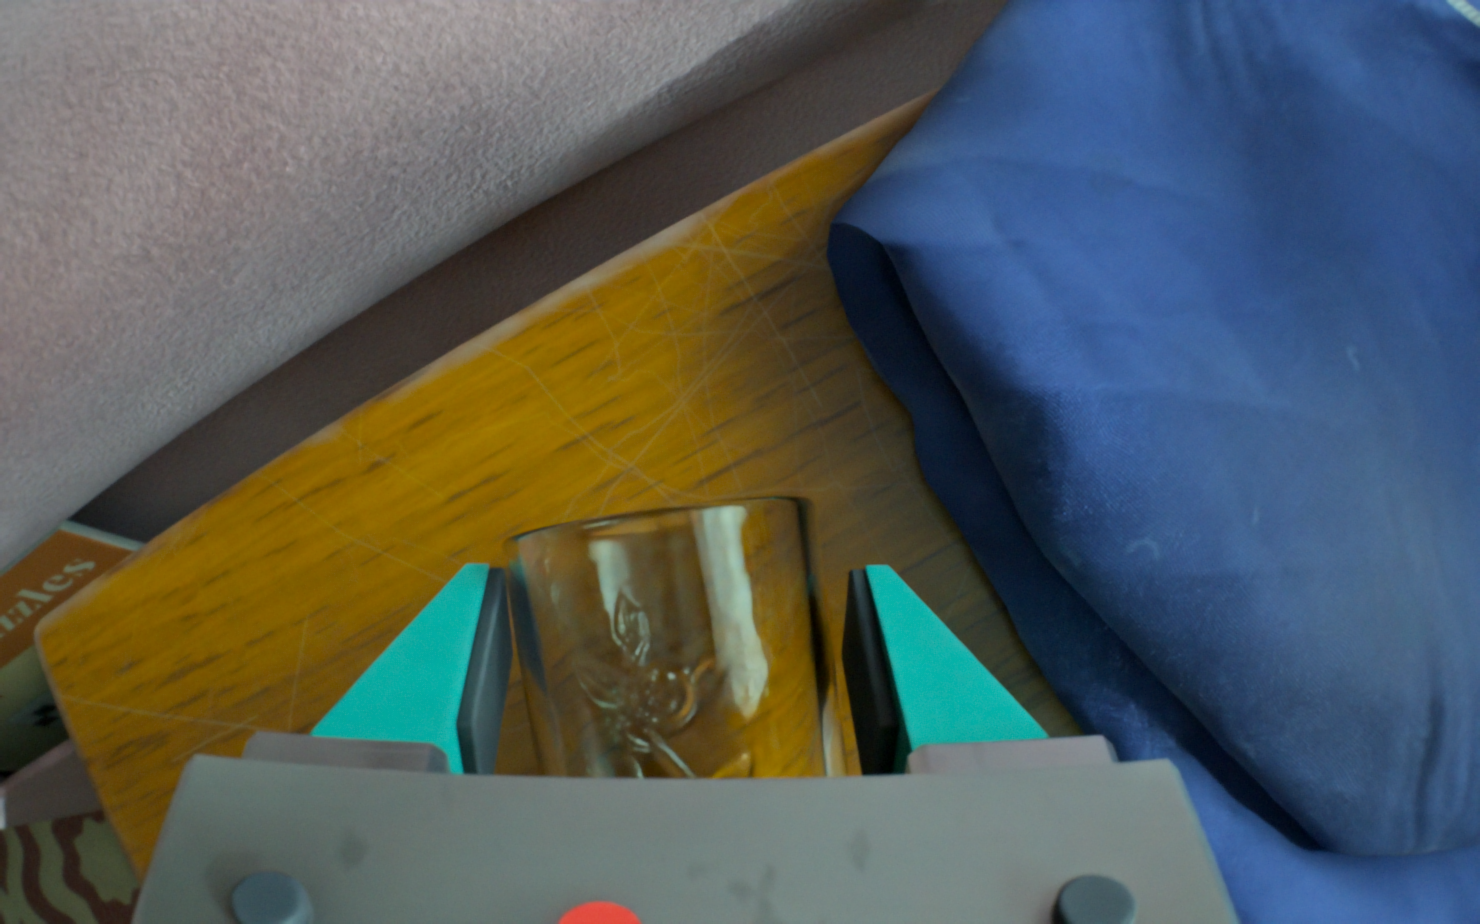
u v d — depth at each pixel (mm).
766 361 171
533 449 172
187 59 174
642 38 203
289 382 314
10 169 175
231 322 217
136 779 172
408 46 183
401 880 78
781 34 223
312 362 311
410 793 86
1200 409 143
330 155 193
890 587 142
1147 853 82
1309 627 137
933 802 87
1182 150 160
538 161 225
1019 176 152
